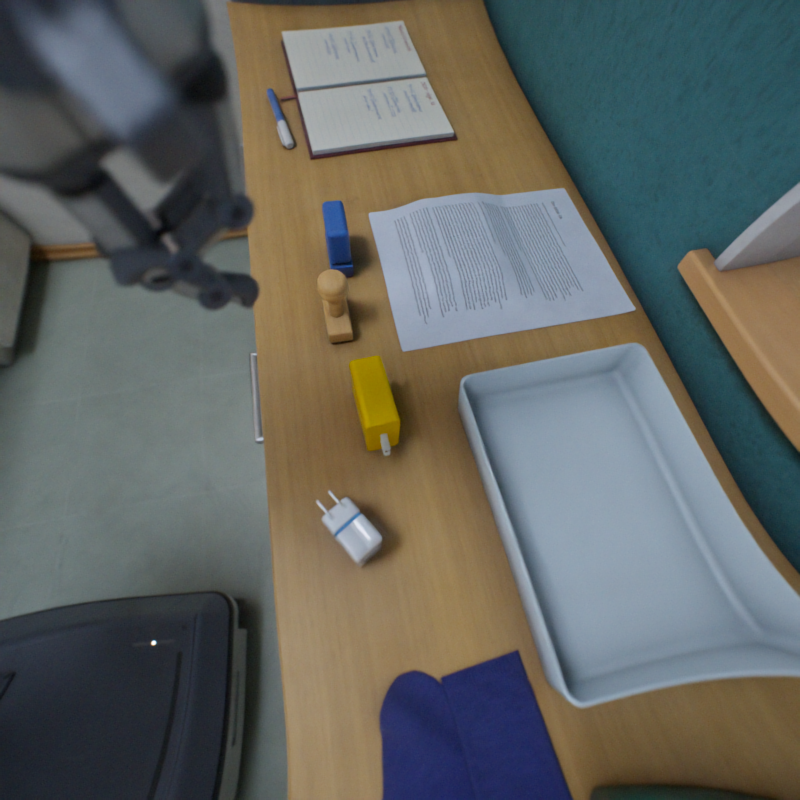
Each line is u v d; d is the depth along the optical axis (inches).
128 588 46.96
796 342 14.74
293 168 23.90
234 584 47.51
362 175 23.77
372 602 14.64
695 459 15.40
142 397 56.90
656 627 14.41
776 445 15.27
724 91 15.78
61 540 48.93
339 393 18.00
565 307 20.17
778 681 14.16
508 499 16.15
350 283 20.52
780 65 14.61
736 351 15.27
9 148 5.60
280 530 15.57
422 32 30.31
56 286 64.37
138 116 3.97
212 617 37.88
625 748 13.15
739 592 14.68
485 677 13.69
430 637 14.24
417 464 16.76
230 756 36.82
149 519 50.21
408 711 12.93
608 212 21.88
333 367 18.53
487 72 28.53
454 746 12.73
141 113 3.97
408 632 14.28
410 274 20.40
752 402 15.79
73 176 6.01
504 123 26.20
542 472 16.64
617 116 20.17
